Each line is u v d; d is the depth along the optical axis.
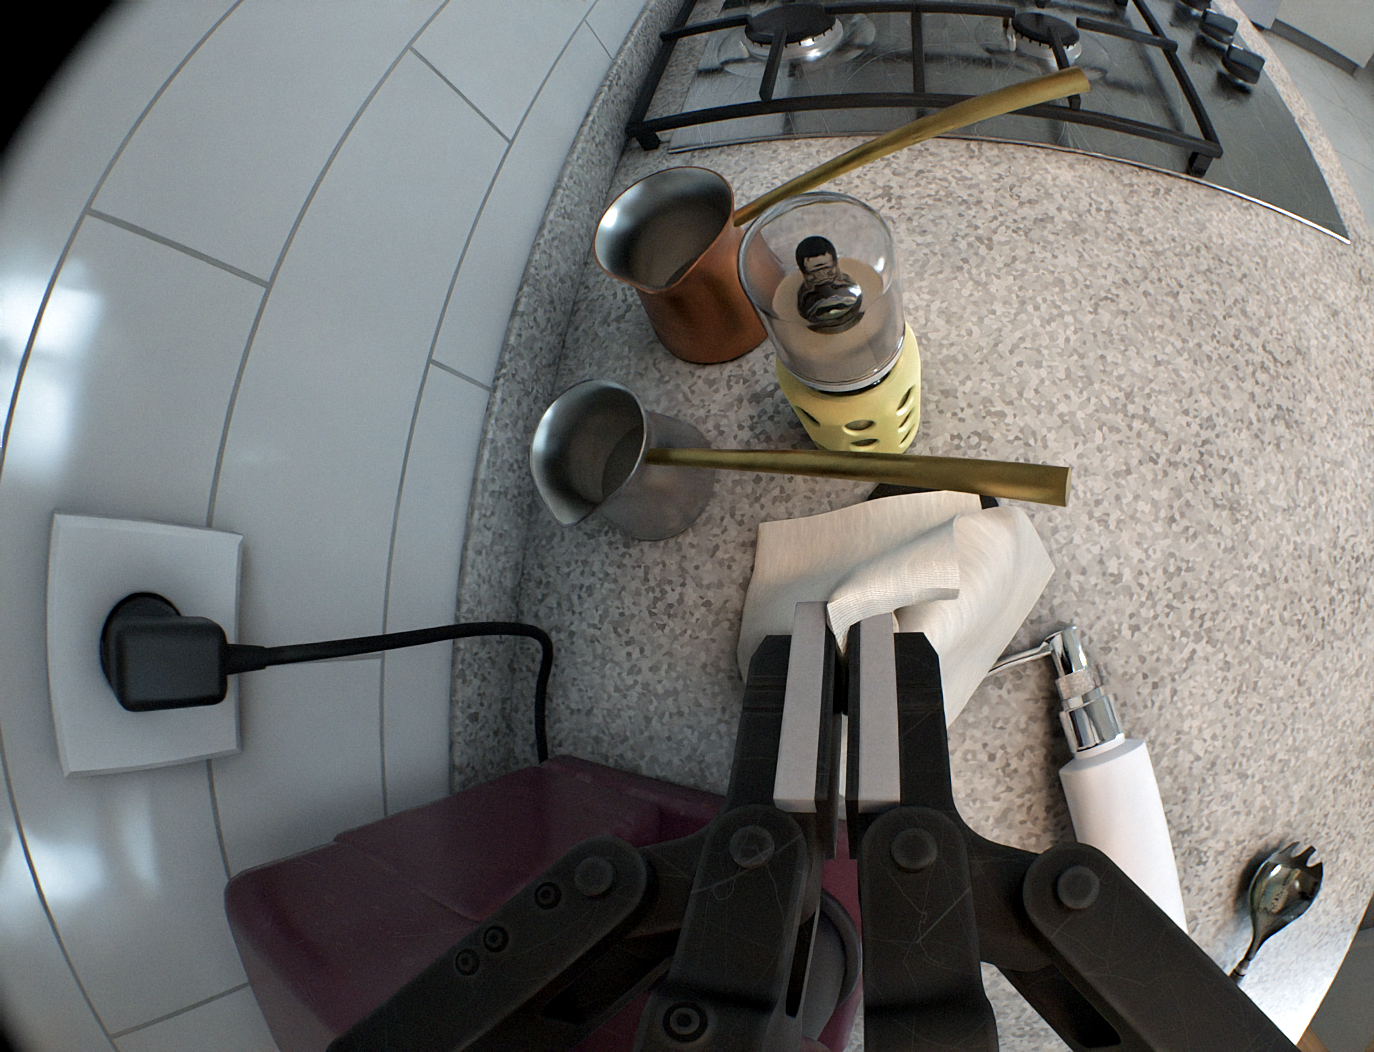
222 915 0.120
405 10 0.112
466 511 0.274
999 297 0.257
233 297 0.115
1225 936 0.209
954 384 0.263
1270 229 0.207
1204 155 0.201
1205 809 0.221
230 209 0.096
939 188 0.265
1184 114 0.215
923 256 0.268
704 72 0.306
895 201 0.272
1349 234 0.184
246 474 0.143
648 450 0.229
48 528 0.058
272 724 0.163
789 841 0.059
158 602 0.098
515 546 0.311
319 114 0.111
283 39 0.068
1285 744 0.210
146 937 0.078
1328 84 0.673
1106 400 0.243
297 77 0.088
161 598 0.108
